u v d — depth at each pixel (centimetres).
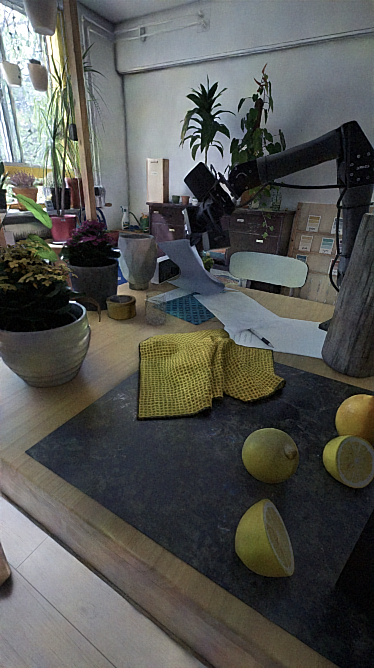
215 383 51.1
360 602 25.8
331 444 36.8
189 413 46.5
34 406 47.2
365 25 211.6
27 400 48.4
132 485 35.4
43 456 38.6
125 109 335.8
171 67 295.6
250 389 50.7
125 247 91.9
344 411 40.0
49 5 127.4
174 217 313.9
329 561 29.0
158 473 37.0
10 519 104.9
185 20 265.3
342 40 228.0
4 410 46.1
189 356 56.2
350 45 226.8
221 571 27.8
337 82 238.3
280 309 90.1
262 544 25.6
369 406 38.1
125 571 32.5
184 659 75.7
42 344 45.1
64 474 36.3
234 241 291.1
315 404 50.3
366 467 35.9
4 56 232.4
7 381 52.7
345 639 24.0
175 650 77.1
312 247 284.4
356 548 24.5
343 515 33.2
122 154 350.6
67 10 135.9
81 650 76.4
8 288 42.4
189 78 291.1
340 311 57.6
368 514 33.4
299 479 37.1
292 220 288.1
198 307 87.9
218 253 312.9
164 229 325.4
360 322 54.2
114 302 77.0
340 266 75.2
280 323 80.2
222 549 29.5
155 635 79.5
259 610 25.4
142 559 28.6
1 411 45.9
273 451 33.1
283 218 260.8
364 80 230.1
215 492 35.0
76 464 37.7
